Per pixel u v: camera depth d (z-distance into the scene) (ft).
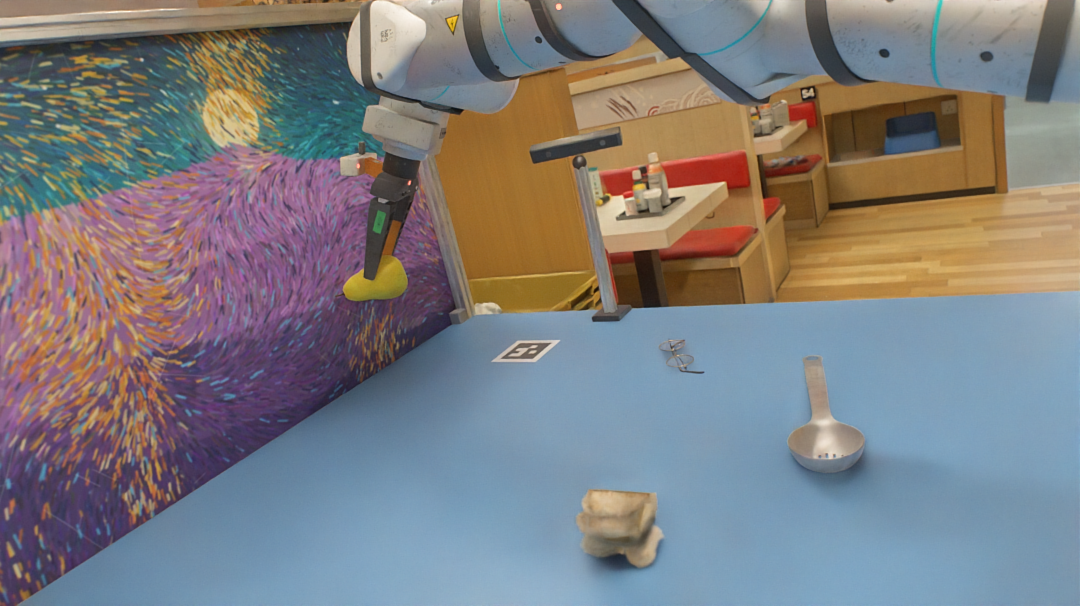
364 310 4.502
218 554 2.854
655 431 3.006
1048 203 12.961
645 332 4.148
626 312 4.516
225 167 3.717
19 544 2.835
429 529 2.686
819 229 14.845
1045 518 1.983
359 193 4.509
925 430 2.543
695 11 1.822
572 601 2.130
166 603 2.598
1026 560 1.855
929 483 2.257
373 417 3.866
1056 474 2.147
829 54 1.788
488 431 3.377
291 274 4.044
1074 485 2.080
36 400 2.918
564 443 3.091
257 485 3.385
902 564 1.955
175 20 3.431
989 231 12.247
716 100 10.803
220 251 3.673
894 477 2.331
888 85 14.620
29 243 2.922
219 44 3.713
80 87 3.117
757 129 13.519
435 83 2.597
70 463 3.017
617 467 2.802
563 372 3.858
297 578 2.570
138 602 2.644
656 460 2.784
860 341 3.368
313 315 4.162
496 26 2.268
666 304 9.596
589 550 2.291
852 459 2.331
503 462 3.054
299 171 4.121
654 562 2.213
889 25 1.641
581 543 2.293
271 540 2.867
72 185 3.075
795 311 3.920
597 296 6.005
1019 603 1.730
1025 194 13.834
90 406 3.099
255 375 3.816
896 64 1.693
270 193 3.947
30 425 2.894
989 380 2.760
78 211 3.093
